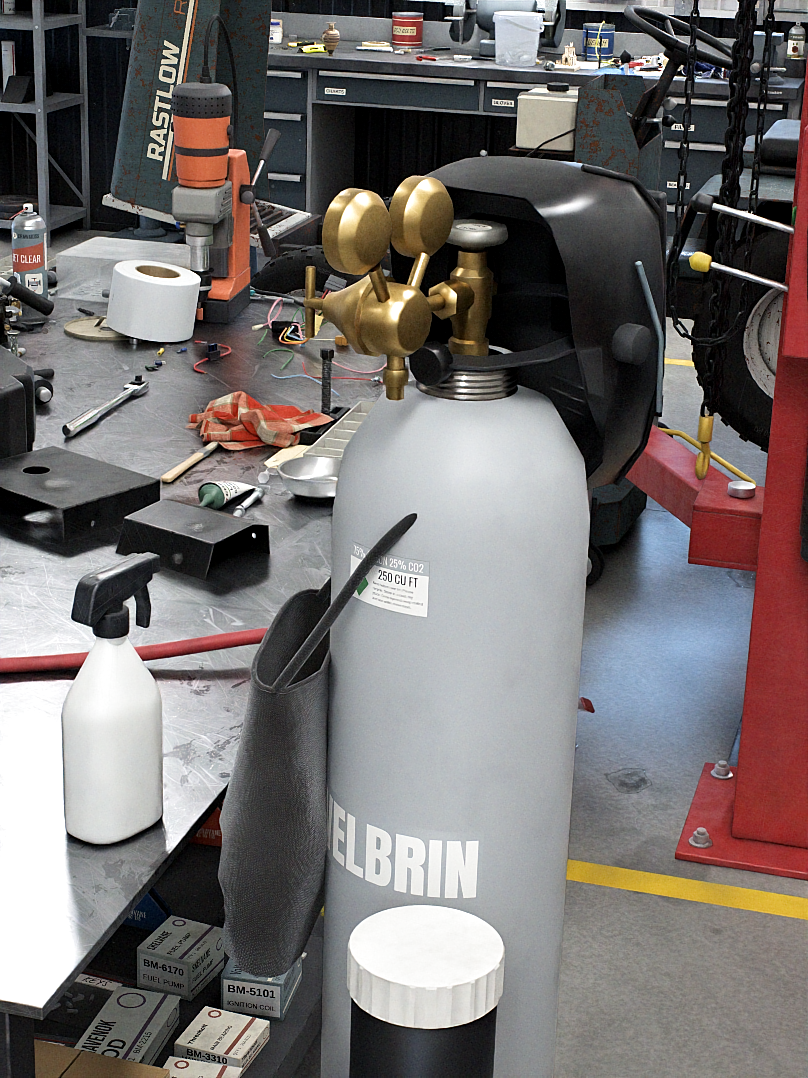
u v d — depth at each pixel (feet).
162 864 5.926
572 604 5.798
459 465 5.533
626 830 12.509
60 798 6.289
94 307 12.492
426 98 25.727
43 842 6.019
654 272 5.755
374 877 5.972
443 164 28.078
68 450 9.192
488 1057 5.572
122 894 5.744
